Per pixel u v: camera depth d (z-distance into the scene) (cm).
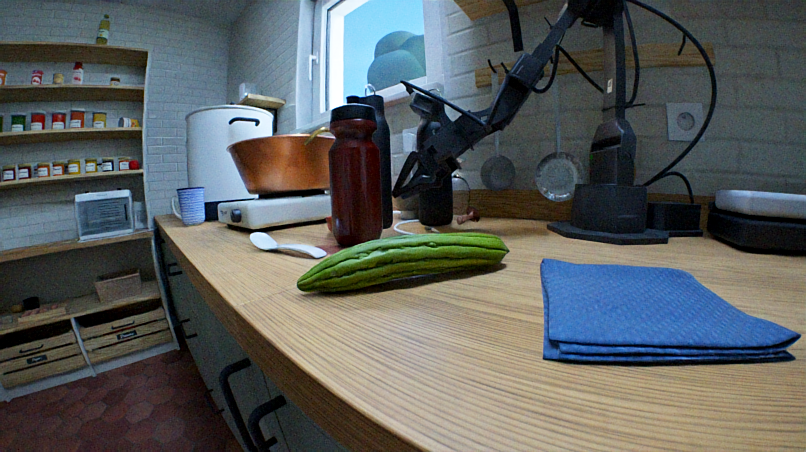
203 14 148.8
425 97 40.2
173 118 154.8
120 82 118.3
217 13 153.1
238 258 30.3
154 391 95.5
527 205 59.0
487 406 8.2
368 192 34.4
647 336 9.2
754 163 27.2
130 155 133.7
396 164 83.5
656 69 36.9
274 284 21.4
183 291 65.0
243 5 152.6
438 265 21.1
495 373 9.9
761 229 17.6
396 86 87.4
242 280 22.2
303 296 18.9
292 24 112.8
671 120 36.9
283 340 12.8
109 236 108.9
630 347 9.0
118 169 128.0
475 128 37.6
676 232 31.0
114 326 104.4
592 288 16.1
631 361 8.6
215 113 74.9
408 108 77.5
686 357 7.5
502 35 56.2
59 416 56.4
